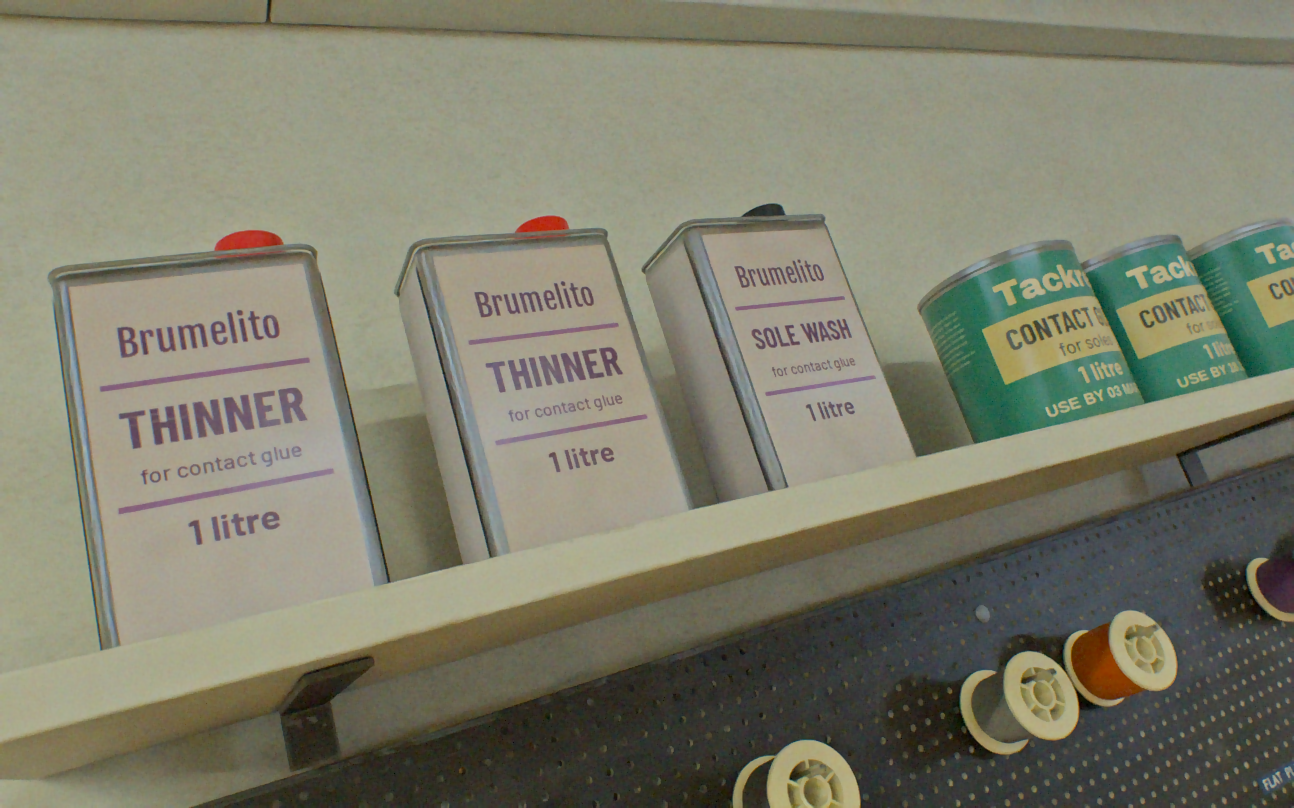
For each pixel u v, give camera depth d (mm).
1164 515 753
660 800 511
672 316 537
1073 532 705
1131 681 612
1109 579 703
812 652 581
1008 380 588
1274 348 702
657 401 470
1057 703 576
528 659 541
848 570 650
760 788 502
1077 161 938
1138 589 711
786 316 522
